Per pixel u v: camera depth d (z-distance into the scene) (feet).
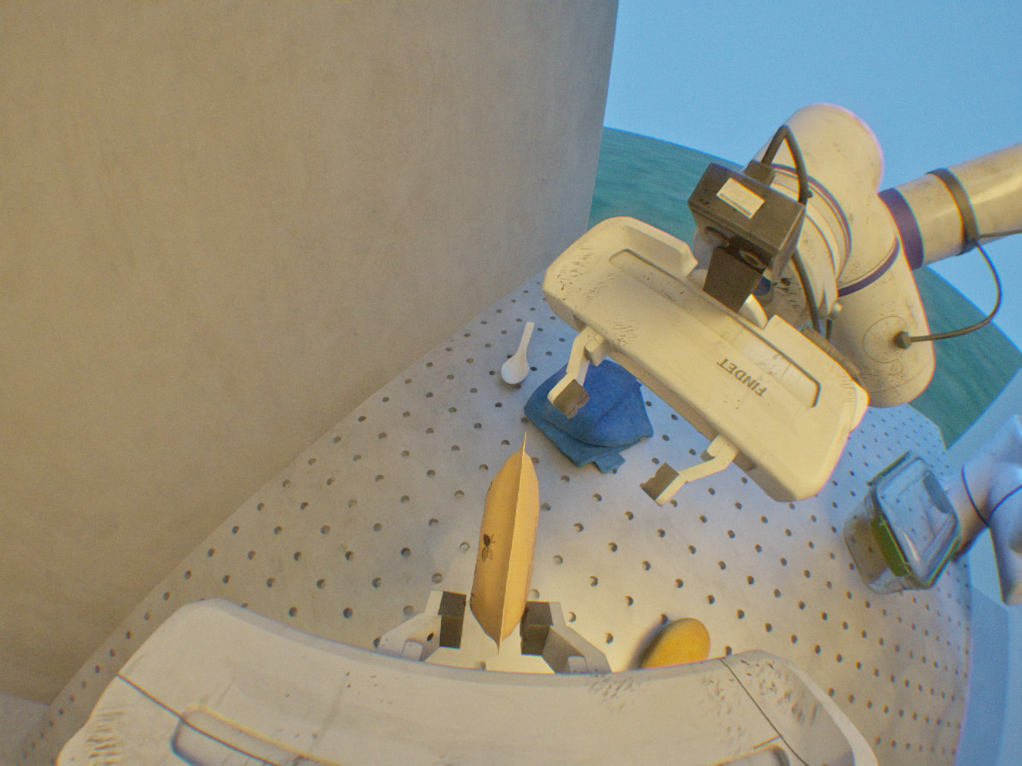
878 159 0.447
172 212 0.935
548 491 1.468
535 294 2.556
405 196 1.984
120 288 0.859
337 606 1.049
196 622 0.195
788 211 0.295
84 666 0.451
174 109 0.705
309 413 2.152
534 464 1.606
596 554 1.270
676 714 0.193
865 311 0.558
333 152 1.438
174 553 1.459
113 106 0.479
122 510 1.094
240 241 1.281
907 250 0.649
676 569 1.212
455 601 0.383
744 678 0.220
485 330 2.222
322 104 1.230
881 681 0.636
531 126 2.548
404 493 1.420
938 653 0.569
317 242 1.653
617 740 0.174
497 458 1.575
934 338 0.446
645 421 1.728
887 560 0.846
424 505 1.389
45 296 0.547
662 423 1.756
